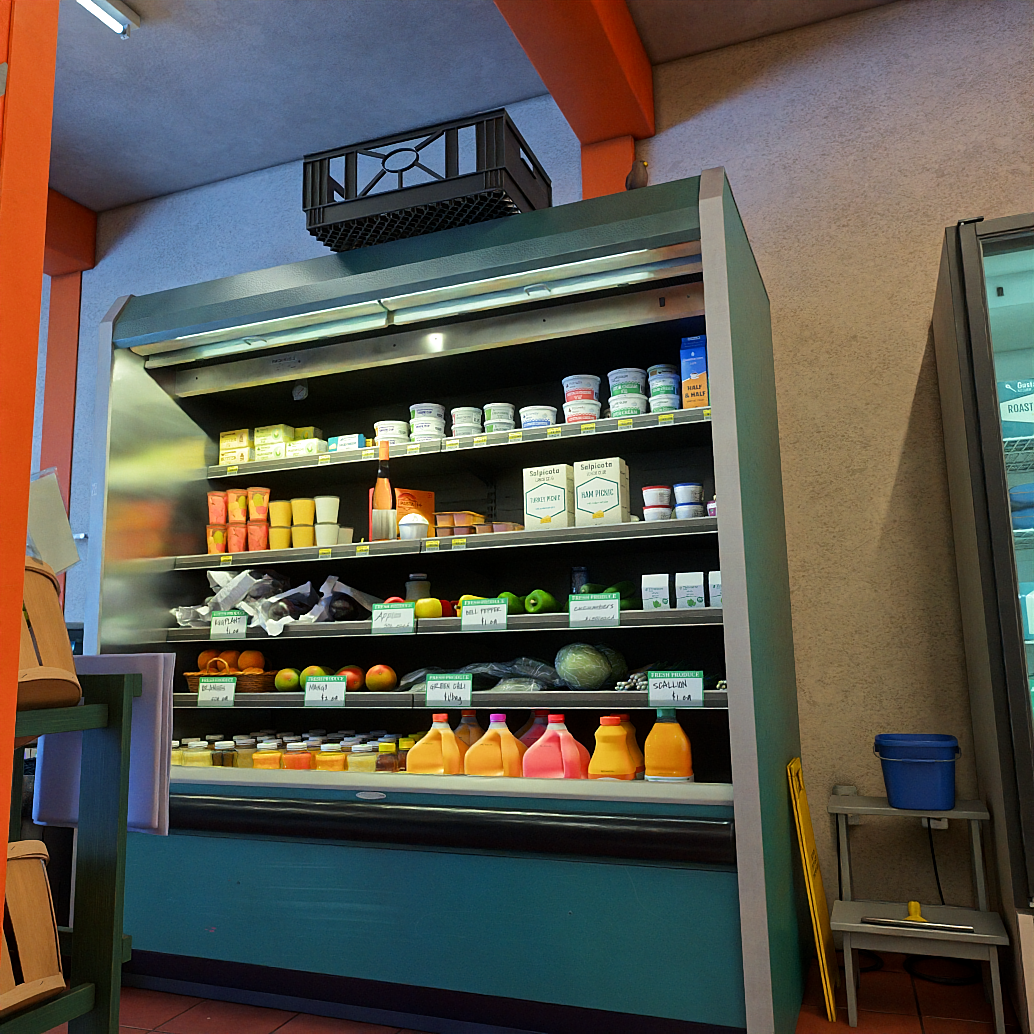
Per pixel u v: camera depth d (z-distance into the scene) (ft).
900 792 7.839
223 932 7.866
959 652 9.109
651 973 6.474
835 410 9.881
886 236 9.926
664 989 6.426
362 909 7.396
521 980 6.822
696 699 7.278
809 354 10.067
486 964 6.941
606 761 7.278
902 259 9.829
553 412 8.992
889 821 9.141
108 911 4.546
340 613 9.193
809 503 9.852
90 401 14.141
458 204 7.669
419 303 8.235
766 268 10.381
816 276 10.154
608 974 6.586
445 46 10.804
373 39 10.649
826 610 9.638
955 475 8.451
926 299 9.681
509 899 6.941
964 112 9.792
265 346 8.903
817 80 10.453
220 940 7.867
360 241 8.317
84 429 14.109
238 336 8.975
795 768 8.049
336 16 10.249
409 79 11.411
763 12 10.353
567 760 7.374
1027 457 8.133
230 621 9.233
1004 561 6.884
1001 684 6.902
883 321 9.817
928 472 9.443
